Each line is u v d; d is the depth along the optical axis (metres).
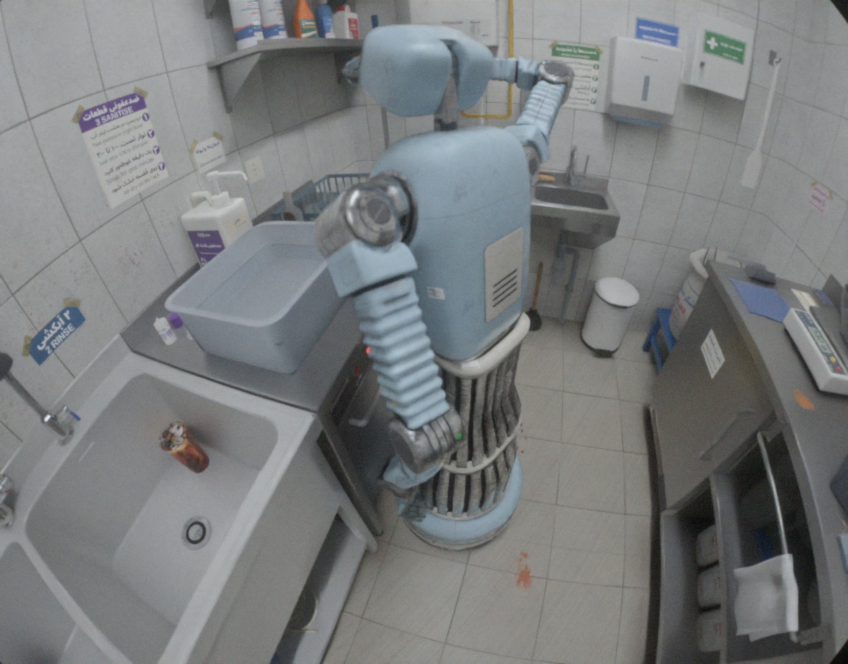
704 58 0.855
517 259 0.575
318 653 0.756
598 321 1.732
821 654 0.183
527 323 0.695
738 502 0.689
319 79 1.296
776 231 1.118
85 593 0.359
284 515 0.529
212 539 0.662
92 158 0.545
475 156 0.431
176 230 0.844
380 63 0.391
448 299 0.527
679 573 0.832
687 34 0.882
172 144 0.753
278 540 0.514
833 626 0.188
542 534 1.169
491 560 1.119
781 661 0.258
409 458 0.480
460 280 0.506
